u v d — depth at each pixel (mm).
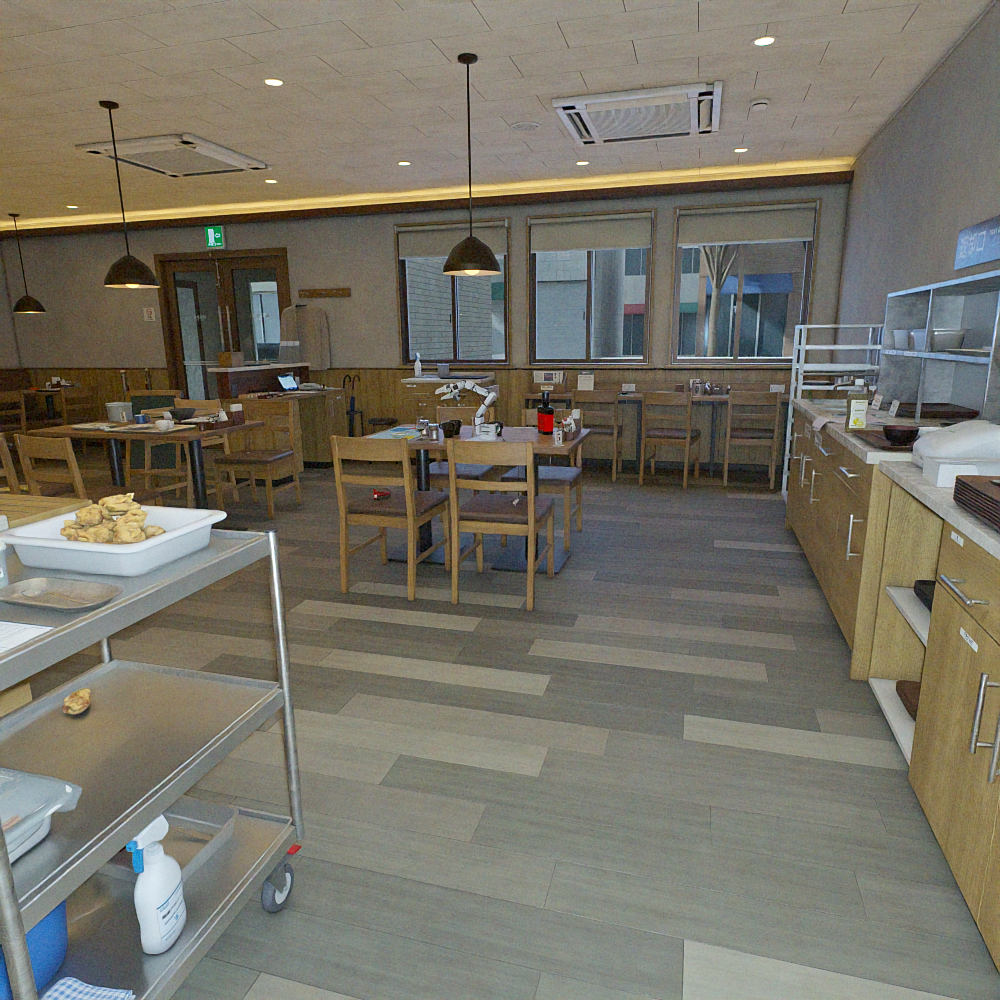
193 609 3267
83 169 5490
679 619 3083
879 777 1971
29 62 3383
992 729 1345
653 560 3895
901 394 3711
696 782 1959
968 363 3436
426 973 1380
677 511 4969
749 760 2057
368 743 2168
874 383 4372
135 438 4004
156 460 5607
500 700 2414
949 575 1608
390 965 1399
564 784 1957
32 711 1389
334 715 2331
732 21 3035
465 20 2994
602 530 4508
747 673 2584
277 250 7172
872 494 2369
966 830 1439
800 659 2690
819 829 1767
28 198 6565
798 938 1450
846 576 2667
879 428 2914
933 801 1632
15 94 3816
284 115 4231
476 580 3609
